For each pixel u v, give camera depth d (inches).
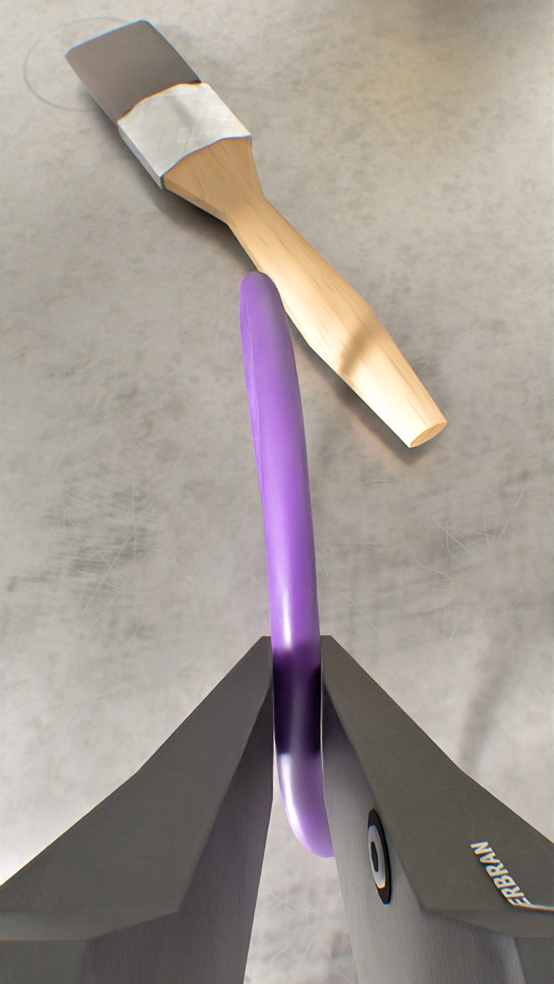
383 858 3.15
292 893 8.96
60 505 11.01
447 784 3.36
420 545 10.65
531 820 9.22
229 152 12.87
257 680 4.29
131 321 12.27
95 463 11.26
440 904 2.71
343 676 4.32
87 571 10.60
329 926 8.82
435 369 11.80
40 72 14.63
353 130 13.86
